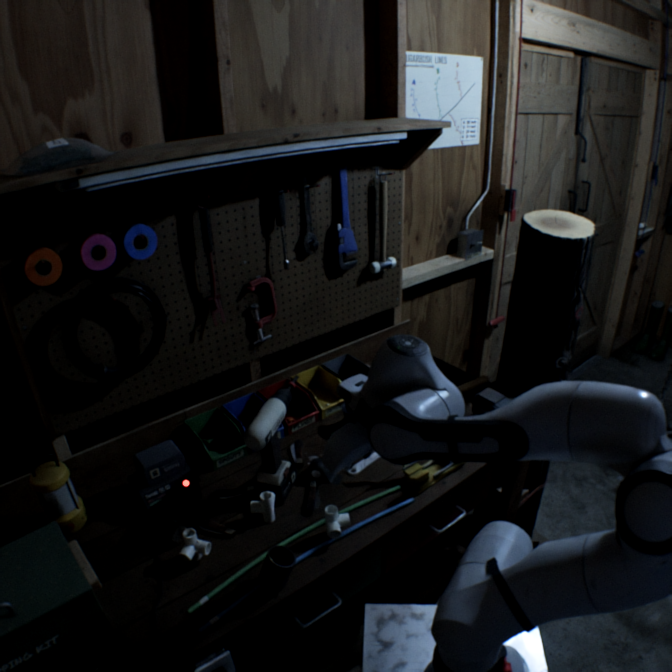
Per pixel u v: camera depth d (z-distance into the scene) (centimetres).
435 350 230.8
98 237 110.0
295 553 115.1
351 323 177.1
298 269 154.2
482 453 68.5
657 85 263.2
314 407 157.3
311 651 162.6
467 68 176.4
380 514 123.4
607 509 236.1
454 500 138.3
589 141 252.0
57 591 86.5
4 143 100.0
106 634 94.6
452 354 240.7
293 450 145.9
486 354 243.3
